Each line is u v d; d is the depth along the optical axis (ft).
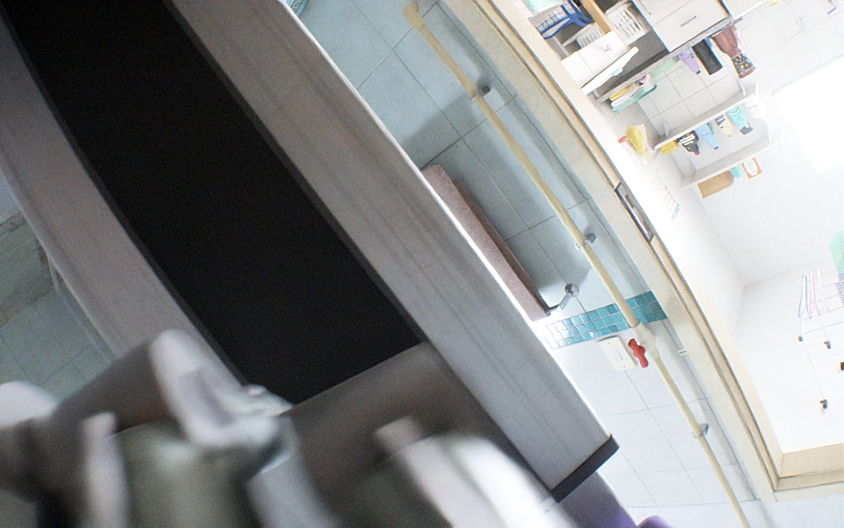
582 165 3.848
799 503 4.163
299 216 1.198
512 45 3.657
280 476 1.203
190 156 1.151
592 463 1.334
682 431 4.701
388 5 4.079
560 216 4.104
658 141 10.577
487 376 1.283
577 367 5.143
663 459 5.082
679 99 10.124
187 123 1.147
